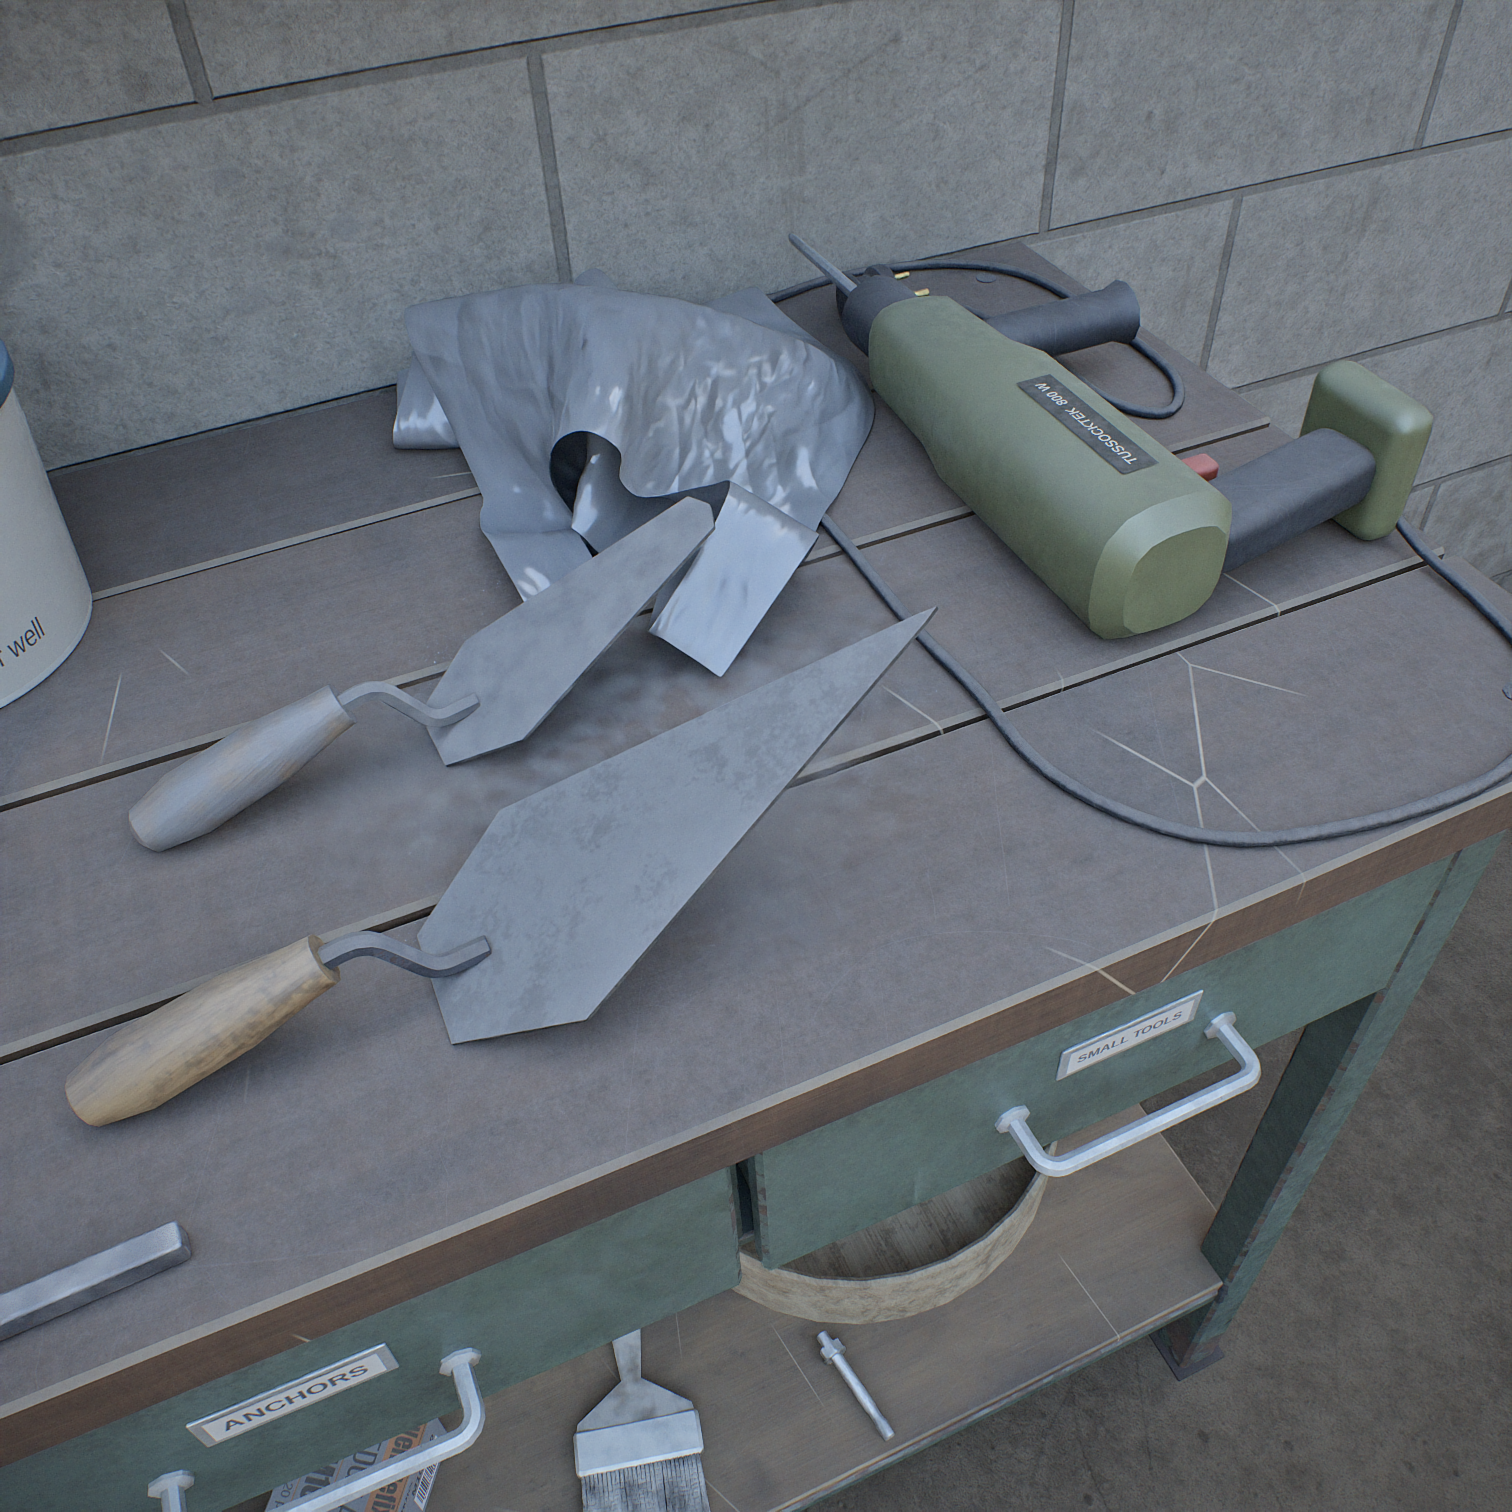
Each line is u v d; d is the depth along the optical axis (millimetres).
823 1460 1013
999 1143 680
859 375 863
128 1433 513
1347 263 1250
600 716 660
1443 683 656
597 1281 593
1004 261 1011
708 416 746
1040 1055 631
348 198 841
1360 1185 1364
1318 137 1135
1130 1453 1189
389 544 771
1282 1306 1278
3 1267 464
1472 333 1395
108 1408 453
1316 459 695
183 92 762
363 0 770
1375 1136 1403
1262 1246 1059
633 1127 498
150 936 571
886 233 1022
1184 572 654
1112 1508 1157
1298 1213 1346
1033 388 709
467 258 899
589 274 877
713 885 581
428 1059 522
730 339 767
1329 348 1317
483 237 894
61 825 620
